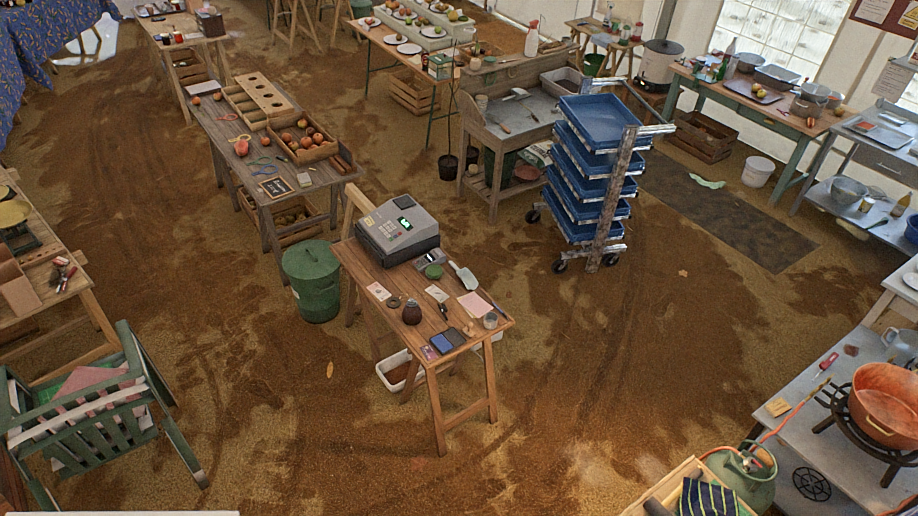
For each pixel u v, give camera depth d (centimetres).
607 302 399.1
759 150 564.2
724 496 218.8
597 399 339.1
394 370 344.7
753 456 266.3
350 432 315.6
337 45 706.5
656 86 561.0
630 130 341.5
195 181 482.4
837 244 459.3
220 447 305.5
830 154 512.6
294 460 302.0
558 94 445.9
